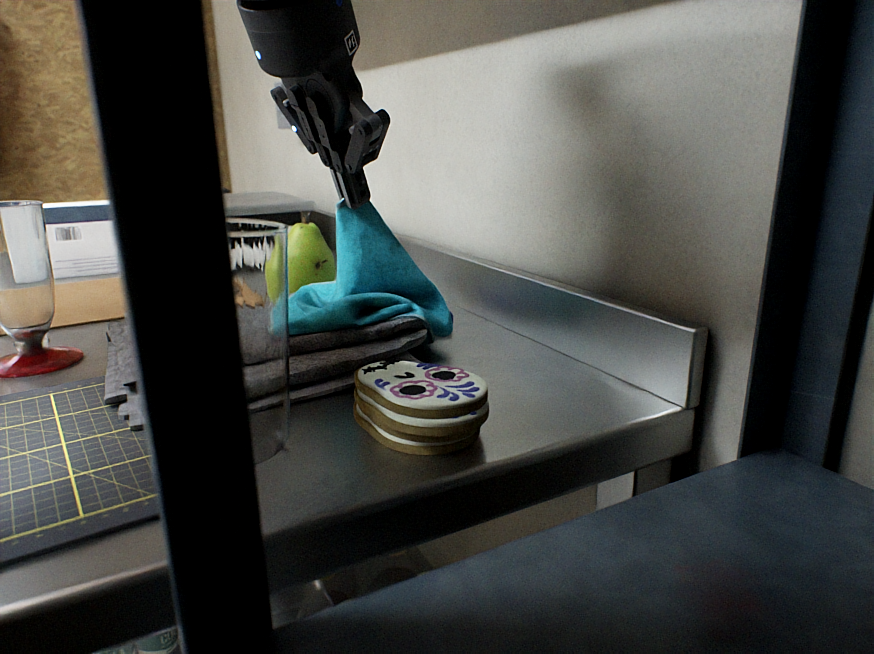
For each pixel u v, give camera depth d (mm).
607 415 451
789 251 364
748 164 408
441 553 933
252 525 247
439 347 597
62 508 342
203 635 249
